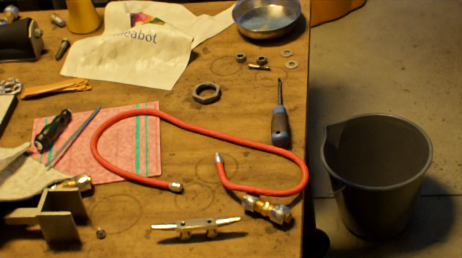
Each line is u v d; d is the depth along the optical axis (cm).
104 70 176.2
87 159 155.8
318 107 290.4
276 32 174.9
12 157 153.0
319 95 295.1
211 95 166.4
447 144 269.4
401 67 301.6
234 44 178.4
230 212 142.2
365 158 251.5
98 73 175.8
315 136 279.5
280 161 150.1
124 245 139.3
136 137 158.9
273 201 142.9
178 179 149.6
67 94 172.1
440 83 292.4
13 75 179.3
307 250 236.8
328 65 307.4
